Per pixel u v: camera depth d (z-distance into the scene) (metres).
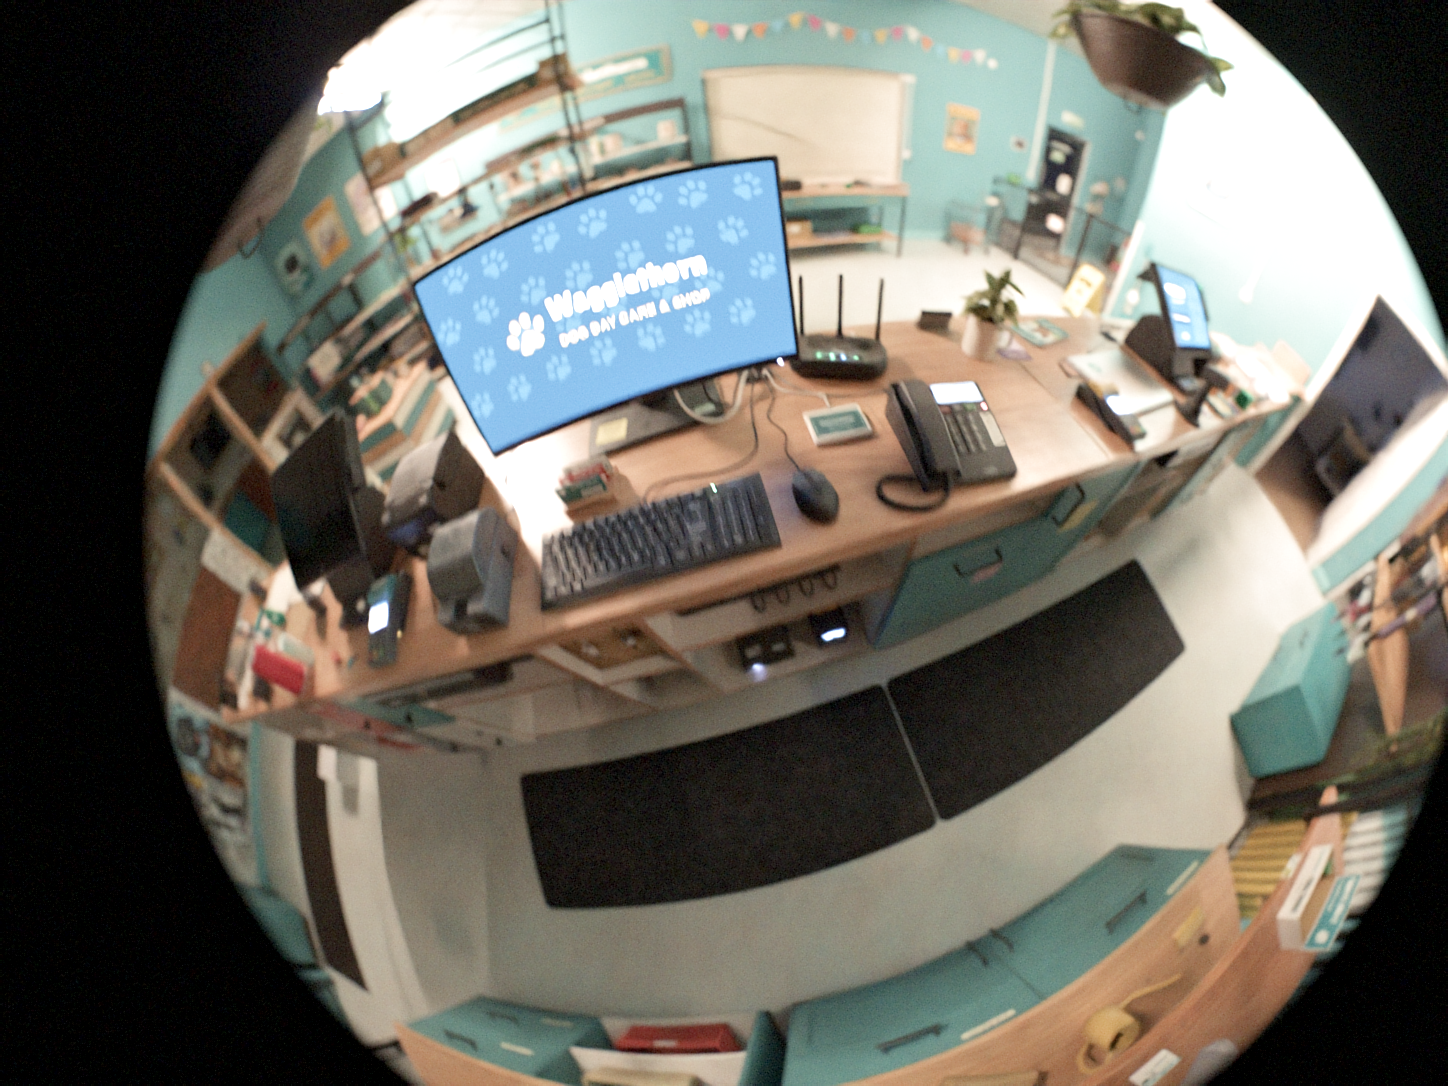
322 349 1.047
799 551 0.535
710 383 0.727
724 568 0.523
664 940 0.825
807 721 1.258
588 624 0.488
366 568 0.450
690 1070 0.374
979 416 0.610
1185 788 0.950
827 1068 0.349
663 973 0.747
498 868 0.877
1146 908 0.459
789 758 1.191
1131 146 2.678
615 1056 0.364
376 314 2.146
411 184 1.388
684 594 0.507
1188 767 0.996
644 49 1.444
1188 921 0.343
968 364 0.781
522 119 1.553
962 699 1.274
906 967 0.772
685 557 0.514
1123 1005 0.257
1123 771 1.056
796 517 0.565
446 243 2.135
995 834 1.012
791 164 2.994
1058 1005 0.328
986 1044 0.304
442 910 0.686
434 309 0.313
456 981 0.481
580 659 0.784
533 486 0.620
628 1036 0.491
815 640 1.322
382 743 0.844
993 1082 0.212
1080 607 1.433
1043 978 0.440
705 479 0.609
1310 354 1.002
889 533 0.554
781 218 0.423
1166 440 0.675
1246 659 1.190
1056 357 0.827
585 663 0.806
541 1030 0.385
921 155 3.075
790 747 1.210
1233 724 1.027
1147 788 0.996
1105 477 0.809
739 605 0.865
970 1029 0.370
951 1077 0.253
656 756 1.187
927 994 0.574
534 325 0.403
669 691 1.228
